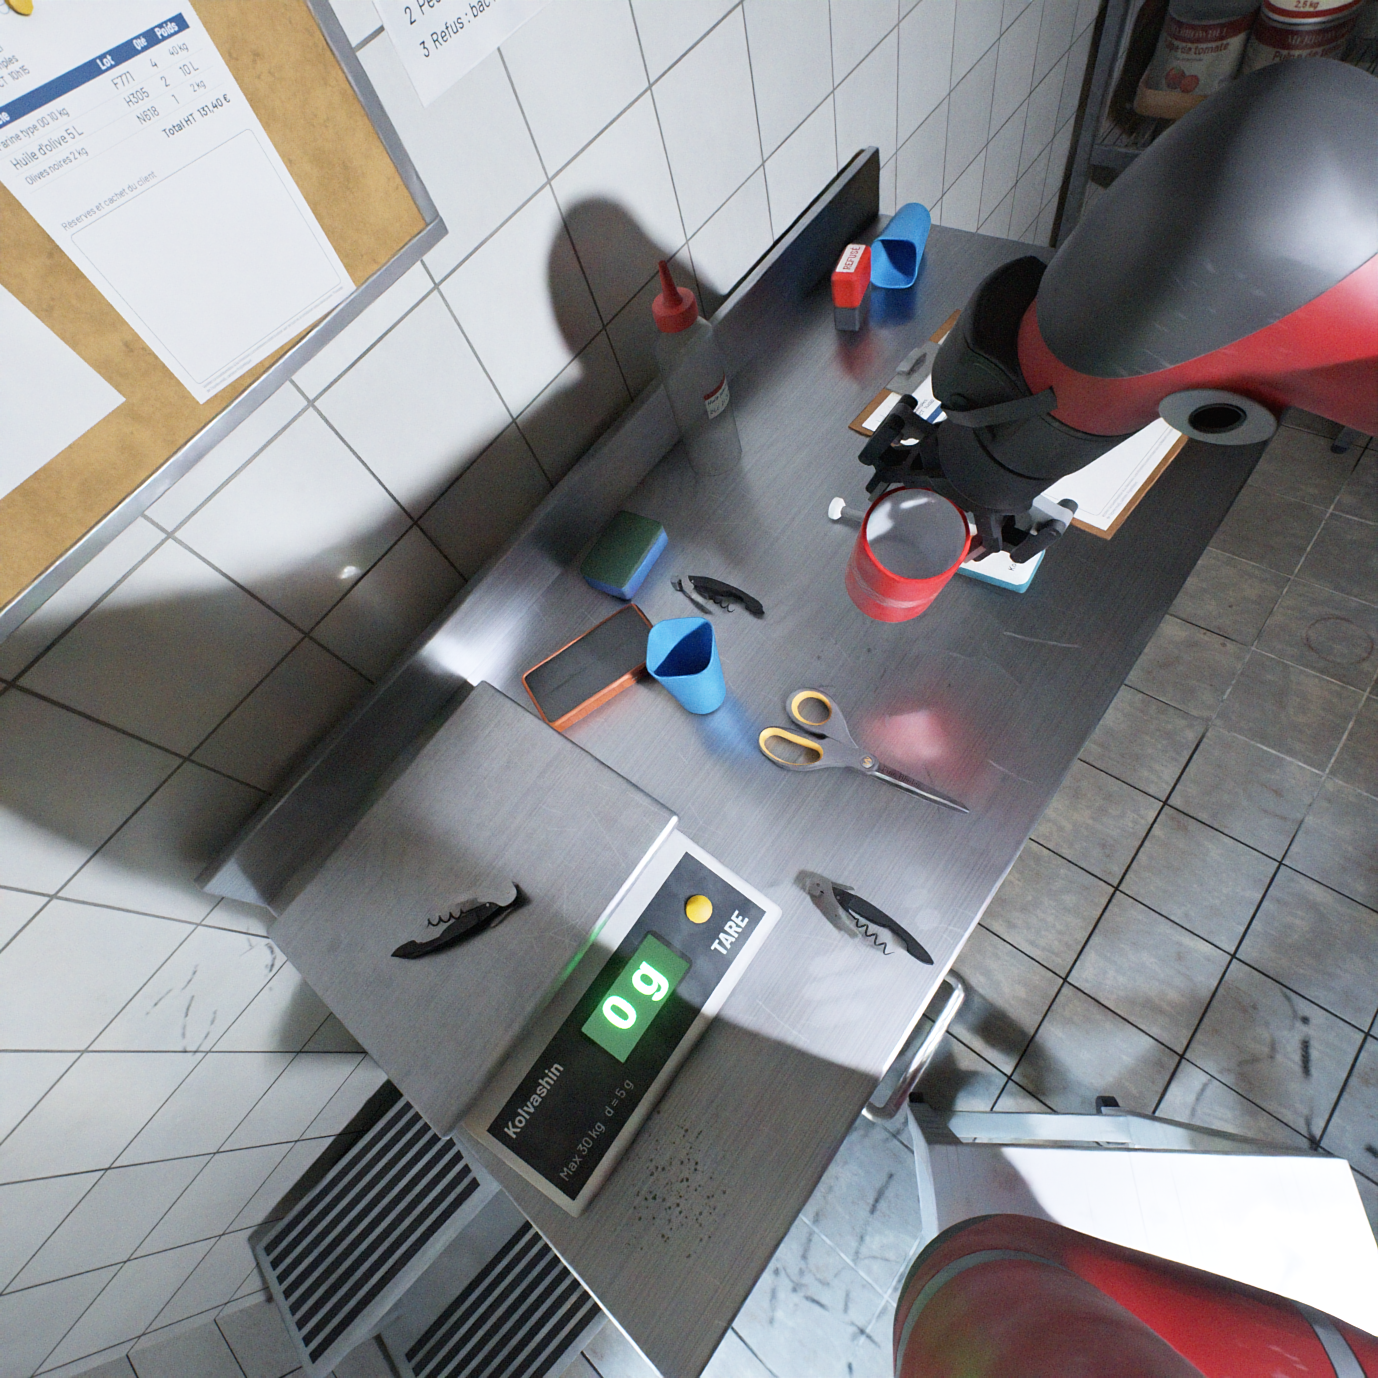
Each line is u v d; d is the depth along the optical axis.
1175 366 0.279
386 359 0.613
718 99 0.754
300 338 0.545
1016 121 1.289
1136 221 0.257
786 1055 0.583
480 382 0.695
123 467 0.498
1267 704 1.447
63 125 0.400
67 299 0.436
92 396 0.466
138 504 0.512
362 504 0.660
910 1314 0.302
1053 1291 0.230
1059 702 0.658
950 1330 0.237
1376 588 1.498
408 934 0.610
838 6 0.823
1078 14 1.277
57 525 0.485
